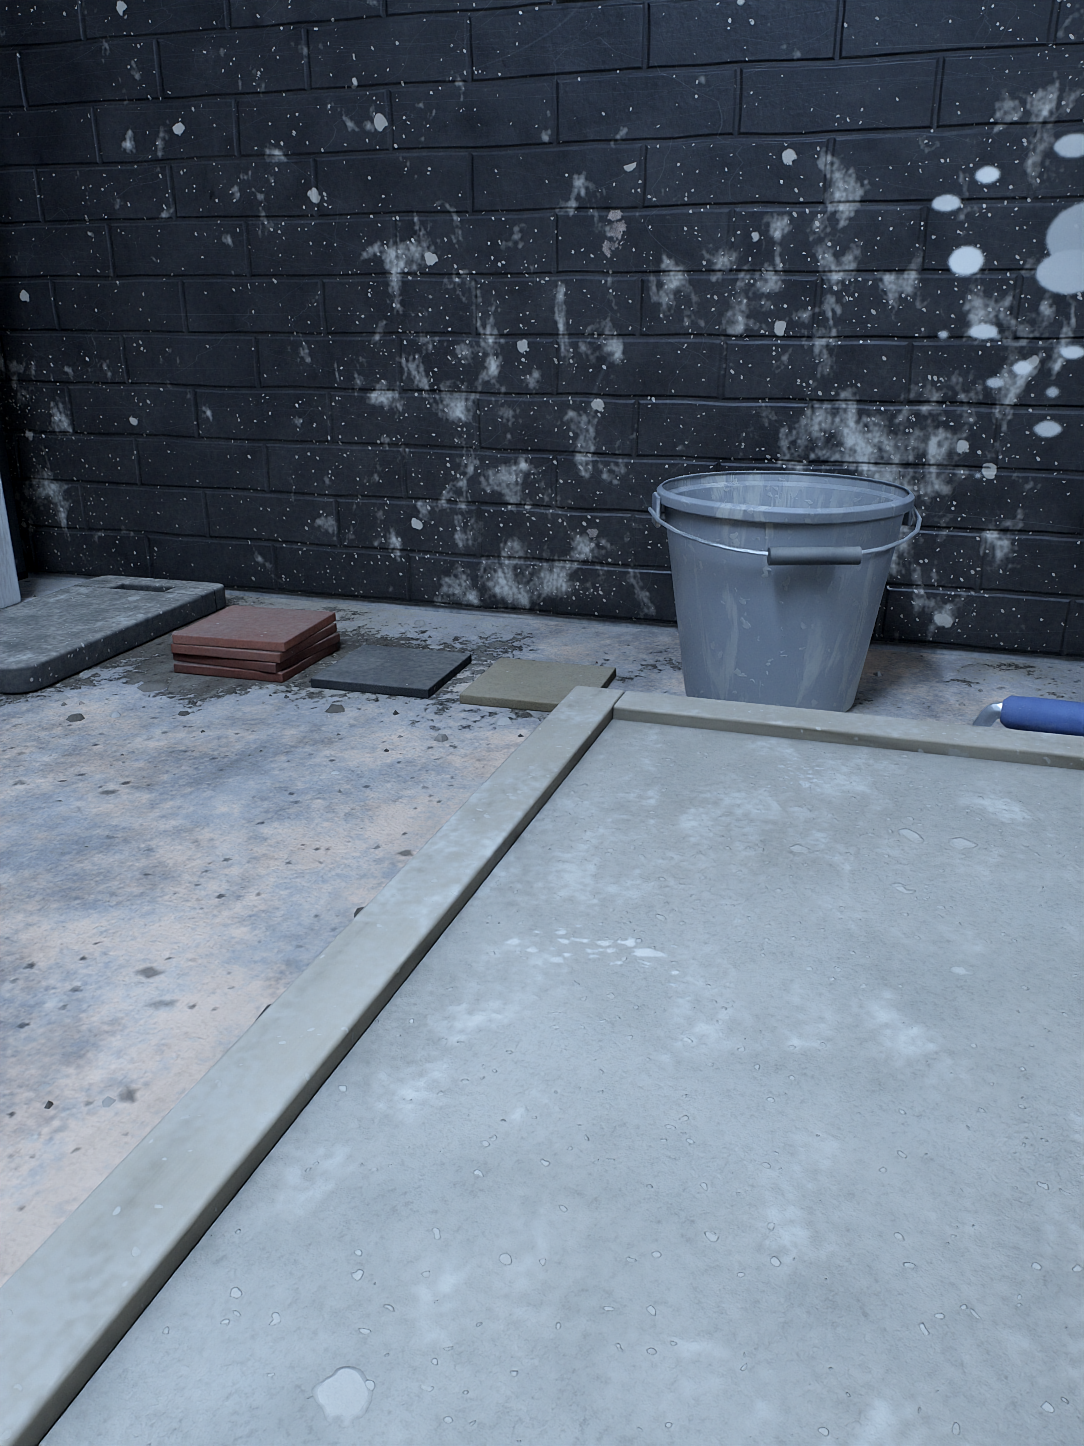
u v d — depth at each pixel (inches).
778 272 54.16
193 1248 16.88
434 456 62.63
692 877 27.91
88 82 61.50
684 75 52.58
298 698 51.37
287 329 62.77
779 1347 15.28
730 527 44.89
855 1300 16.01
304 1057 20.42
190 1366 14.99
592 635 61.36
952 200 50.94
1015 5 47.88
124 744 45.92
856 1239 17.06
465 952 24.64
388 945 24.02
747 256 54.35
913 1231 17.21
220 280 63.01
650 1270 16.50
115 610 60.79
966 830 30.45
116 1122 24.60
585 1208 17.63
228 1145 18.27
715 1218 17.45
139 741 46.24
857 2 49.56
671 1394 14.61
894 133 50.79
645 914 26.20
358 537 65.73
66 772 43.14
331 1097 20.11
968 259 51.53
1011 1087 20.39
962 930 25.55
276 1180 18.19
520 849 29.34
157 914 33.05
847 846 29.54
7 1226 21.81
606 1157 18.70
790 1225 17.31
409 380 61.60
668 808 31.77
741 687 47.89
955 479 54.84
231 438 66.09
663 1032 21.93
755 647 46.76
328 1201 17.76
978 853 29.17
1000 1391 14.66
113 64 60.74
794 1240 17.04
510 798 31.24
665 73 52.79
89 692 52.13
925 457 54.92
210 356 64.75
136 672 55.00
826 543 44.26
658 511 47.95
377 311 60.85
